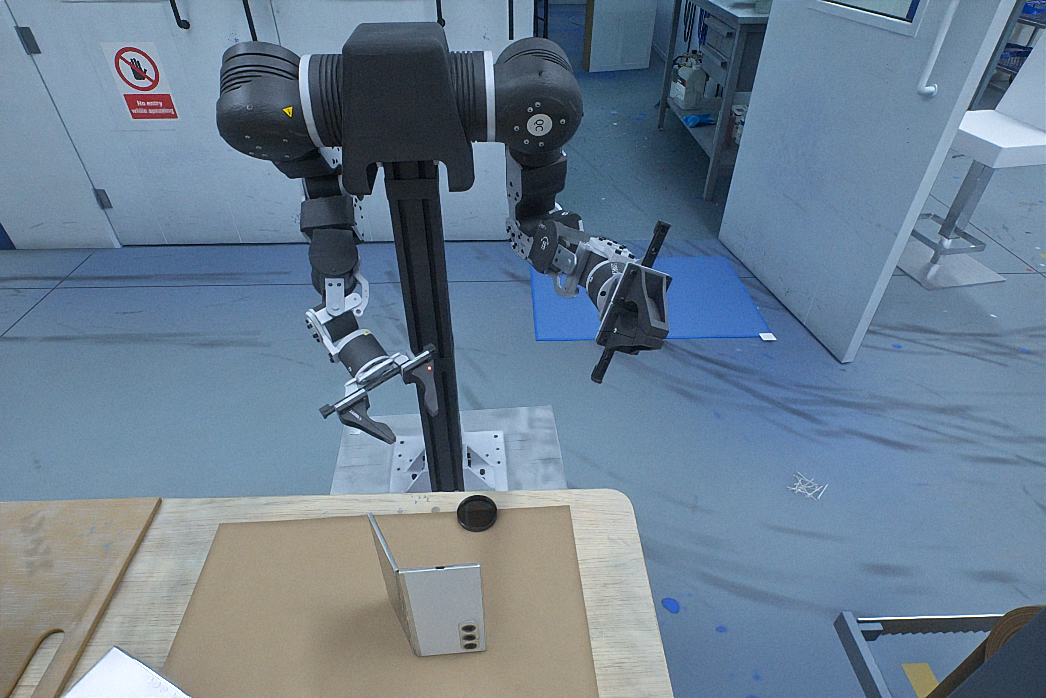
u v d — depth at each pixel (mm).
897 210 1792
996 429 1878
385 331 2294
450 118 641
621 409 1951
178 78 2369
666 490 1690
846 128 1953
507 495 768
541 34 6872
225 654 609
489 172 2648
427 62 604
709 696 1260
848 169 1968
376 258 2743
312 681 587
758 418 1918
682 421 1907
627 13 5240
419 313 830
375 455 1173
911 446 1821
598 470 1748
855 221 1967
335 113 639
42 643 618
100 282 2579
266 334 2279
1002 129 2271
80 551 693
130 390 2027
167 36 2275
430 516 742
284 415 1930
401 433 1221
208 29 2264
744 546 1546
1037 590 1449
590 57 5401
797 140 2202
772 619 1392
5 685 577
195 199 2688
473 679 589
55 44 2281
